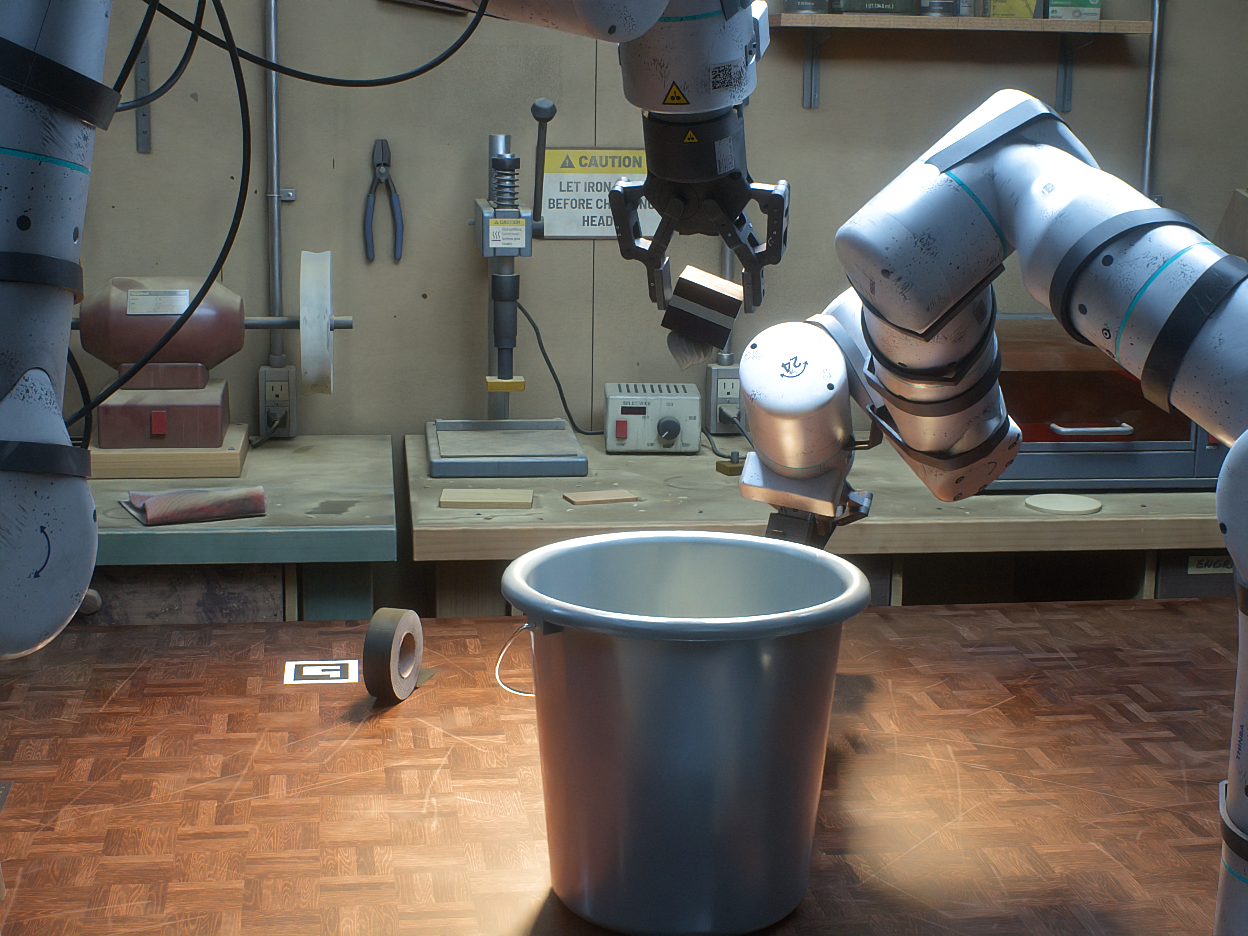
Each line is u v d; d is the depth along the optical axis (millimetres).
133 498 2608
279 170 3004
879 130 3119
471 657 2279
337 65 3004
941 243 1472
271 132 2986
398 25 3002
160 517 2509
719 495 2731
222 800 1838
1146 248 1374
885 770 1941
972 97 3126
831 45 3084
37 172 1056
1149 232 1382
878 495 2745
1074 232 1402
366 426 3119
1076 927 1596
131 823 1780
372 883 1662
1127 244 1380
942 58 3108
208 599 2537
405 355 3104
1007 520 2616
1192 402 1351
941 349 1624
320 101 3011
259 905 1616
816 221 3137
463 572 2591
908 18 2939
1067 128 1492
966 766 1954
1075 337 1436
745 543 1710
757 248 1551
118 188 3002
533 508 2639
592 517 2594
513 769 1930
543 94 3048
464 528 2533
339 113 3018
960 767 1951
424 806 1832
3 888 1176
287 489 2729
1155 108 3137
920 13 3090
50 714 2063
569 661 1524
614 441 2975
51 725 2030
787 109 3096
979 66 3117
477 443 2895
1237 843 1272
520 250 2827
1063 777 1927
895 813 1831
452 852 1729
